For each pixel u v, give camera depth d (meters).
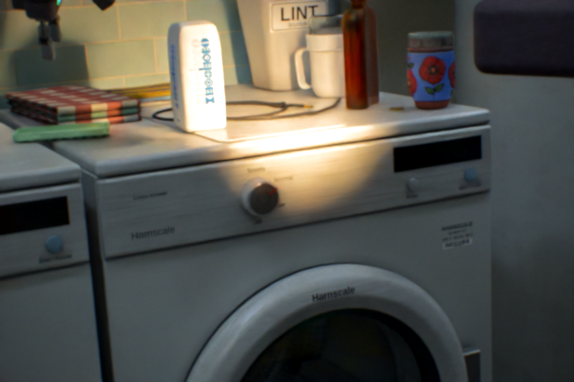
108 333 1.495
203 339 1.555
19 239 1.392
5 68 2.106
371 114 1.732
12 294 1.407
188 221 1.502
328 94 1.953
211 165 1.506
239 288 1.568
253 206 1.522
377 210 1.654
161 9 2.237
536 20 1.151
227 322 1.551
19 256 1.396
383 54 2.517
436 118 1.677
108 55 2.201
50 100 1.825
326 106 1.854
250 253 1.566
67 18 2.147
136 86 2.108
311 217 1.597
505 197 2.226
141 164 1.456
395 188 1.660
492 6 1.190
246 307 1.554
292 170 1.567
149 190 1.466
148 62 2.244
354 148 1.611
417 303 1.671
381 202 1.652
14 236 1.388
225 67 2.330
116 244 1.457
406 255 1.701
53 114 1.739
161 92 1.985
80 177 1.421
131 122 1.778
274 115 1.758
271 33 2.059
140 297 1.495
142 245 1.476
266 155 1.552
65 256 1.426
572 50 1.128
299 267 1.610
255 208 1.524
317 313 1.592
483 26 1.199
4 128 1.783
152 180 1.465
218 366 1.525
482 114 1.717
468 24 2.241
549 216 2.174
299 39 2.078
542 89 2.122
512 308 2.270
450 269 1.748
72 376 1.468
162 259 1.501
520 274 2.239
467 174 1.717
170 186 1.480
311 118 1.704
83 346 1.468
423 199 1.689
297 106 1.824
